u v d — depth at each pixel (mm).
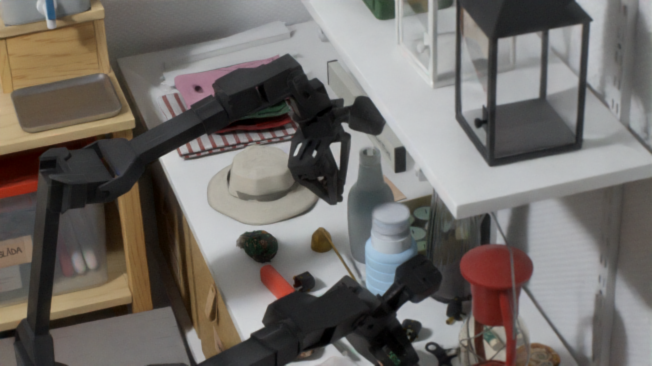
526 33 1732
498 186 1790
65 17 2676
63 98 2693
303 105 2184
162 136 2155
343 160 2291
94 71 2749
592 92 1972
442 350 2197
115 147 2161
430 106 1943
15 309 2825
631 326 2001
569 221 2125
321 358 2215
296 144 2234
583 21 1740
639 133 1869
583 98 1797
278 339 1863
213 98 2177
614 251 1990
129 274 2812
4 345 2525
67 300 2833
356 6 2172
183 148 2661
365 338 2018
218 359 1832
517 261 1947
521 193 1779
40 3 2638
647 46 1805
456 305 2250
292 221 2492
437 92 1968
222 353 1842
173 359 2461
